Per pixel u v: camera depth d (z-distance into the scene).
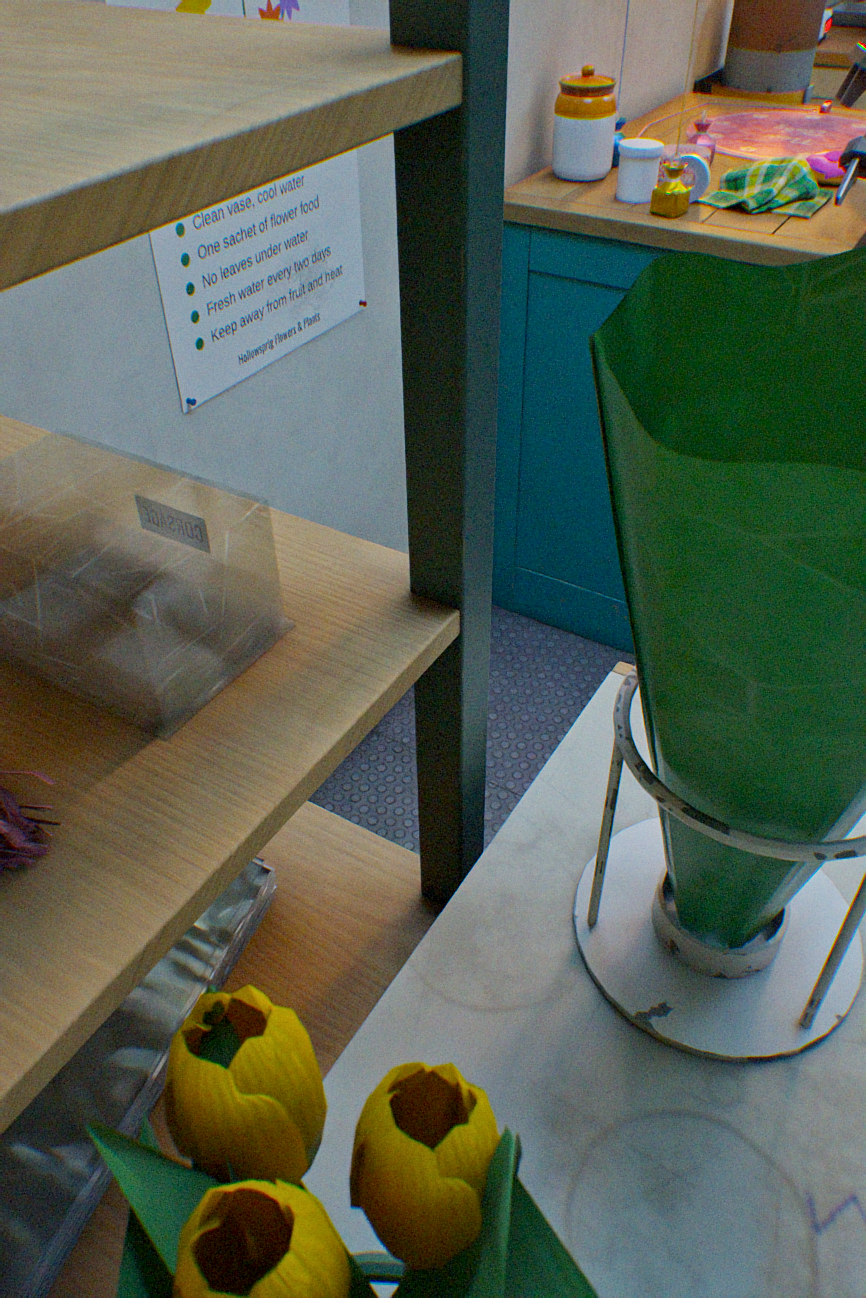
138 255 1.079
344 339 1.463
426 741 0.613
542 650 2.131
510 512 2.066
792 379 0.438
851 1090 0.490
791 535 0.293
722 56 2.437
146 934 0.379
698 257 0.403
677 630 0.356
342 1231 0.444
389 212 1.454
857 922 0.447
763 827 0.421
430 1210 0.192
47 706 0.476
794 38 2.213
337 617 0.526
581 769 0.656
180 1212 0.207
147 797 0.431
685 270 0.403
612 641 2.122
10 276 0.232
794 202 1.609
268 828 0.428
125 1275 0.200
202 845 0.411
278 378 1.360
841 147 1.890
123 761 0.448
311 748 0.453
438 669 0.567
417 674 0.510
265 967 0.681
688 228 1.551
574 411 1.849
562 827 0.619
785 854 0.402
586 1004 0.527
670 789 0.442
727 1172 0.462
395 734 1.943
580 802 0.634
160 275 1.114
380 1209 0.198
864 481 0.267
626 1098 0.489
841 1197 0.453
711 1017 0.514
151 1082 0.593
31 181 0.240
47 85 0.325
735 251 1.522
